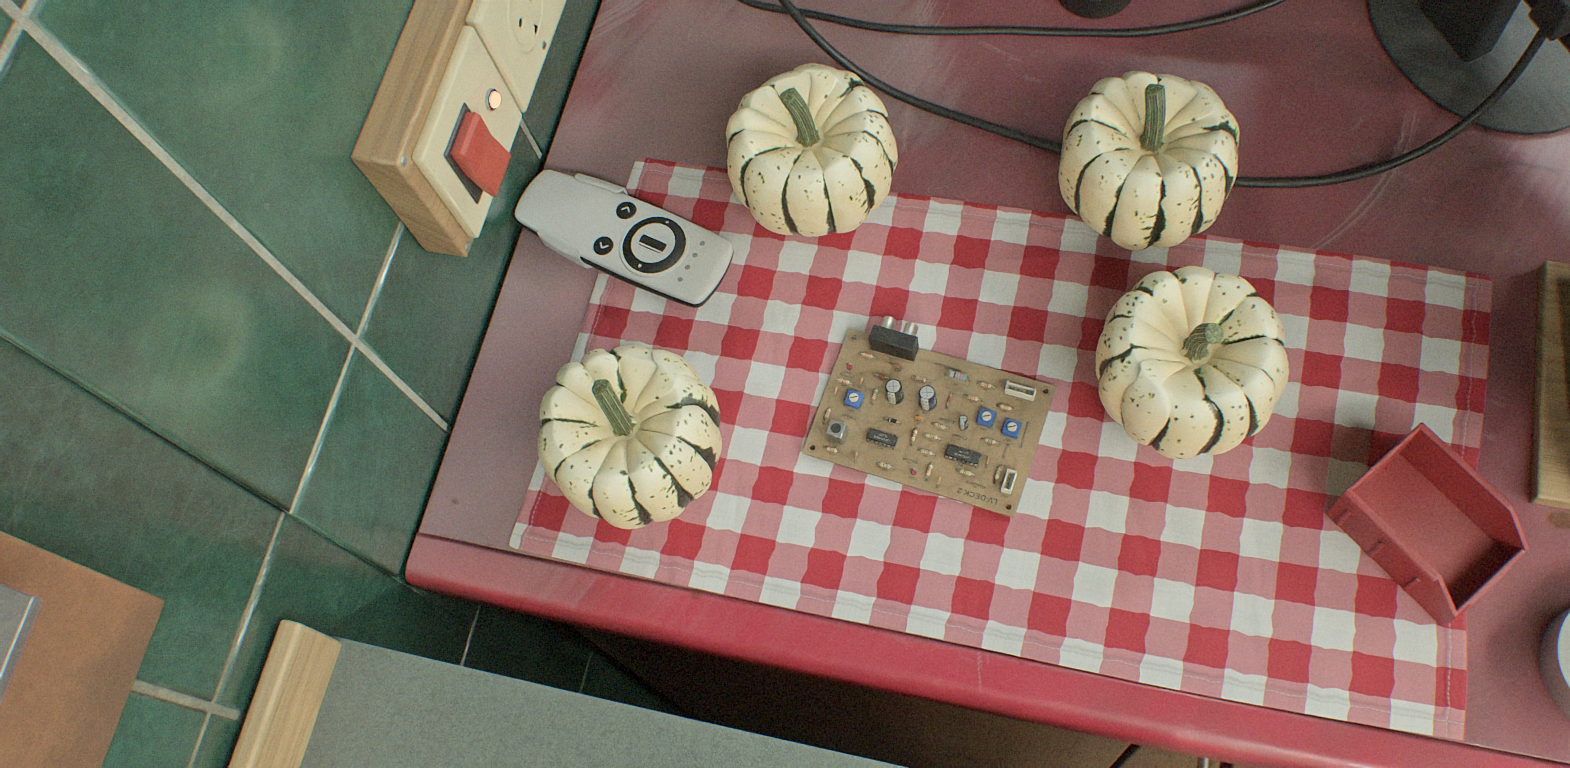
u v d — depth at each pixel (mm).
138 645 535
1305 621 701
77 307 487
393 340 724
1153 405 677
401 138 649
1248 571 715
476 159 690
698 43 895
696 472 711
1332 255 778
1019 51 861
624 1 917
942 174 833
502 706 679
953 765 1342
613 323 822
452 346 794
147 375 532
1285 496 728
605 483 695
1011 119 842
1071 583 725
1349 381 748
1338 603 702
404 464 760
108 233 496
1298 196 796
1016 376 770
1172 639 707
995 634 720
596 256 818
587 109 886
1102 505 739
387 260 707
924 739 1193
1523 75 792
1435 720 674
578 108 888
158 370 538
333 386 672
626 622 752
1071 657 710
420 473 782
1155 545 727
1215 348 696
